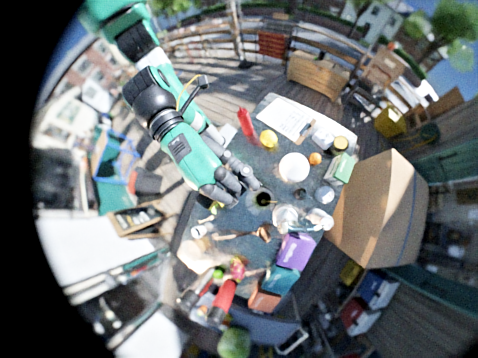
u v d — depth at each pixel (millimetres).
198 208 433
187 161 110
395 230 489
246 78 1824
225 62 1956
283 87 1848
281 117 637
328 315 584
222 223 439
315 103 1834
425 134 967
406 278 329
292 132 619
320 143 601
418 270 369
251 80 1813
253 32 1395
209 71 1803
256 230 459
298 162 496
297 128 631
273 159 566
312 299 907
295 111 664
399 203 549
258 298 274
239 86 1739
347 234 739
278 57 1665
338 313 553
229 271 360
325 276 1069
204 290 197
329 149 630
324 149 619
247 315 260
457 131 477
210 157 129
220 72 1816
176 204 1037
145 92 56
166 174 1107
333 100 1895
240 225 453
